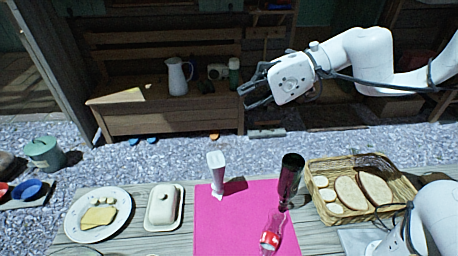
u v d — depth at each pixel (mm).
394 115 2357
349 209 753
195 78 2016
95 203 757
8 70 3189
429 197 450
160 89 1931
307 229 715
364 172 836
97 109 1853
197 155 1993
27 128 2280
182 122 2023
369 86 500
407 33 2122
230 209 766
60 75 1679
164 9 1813
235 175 1844
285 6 1711
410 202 490
